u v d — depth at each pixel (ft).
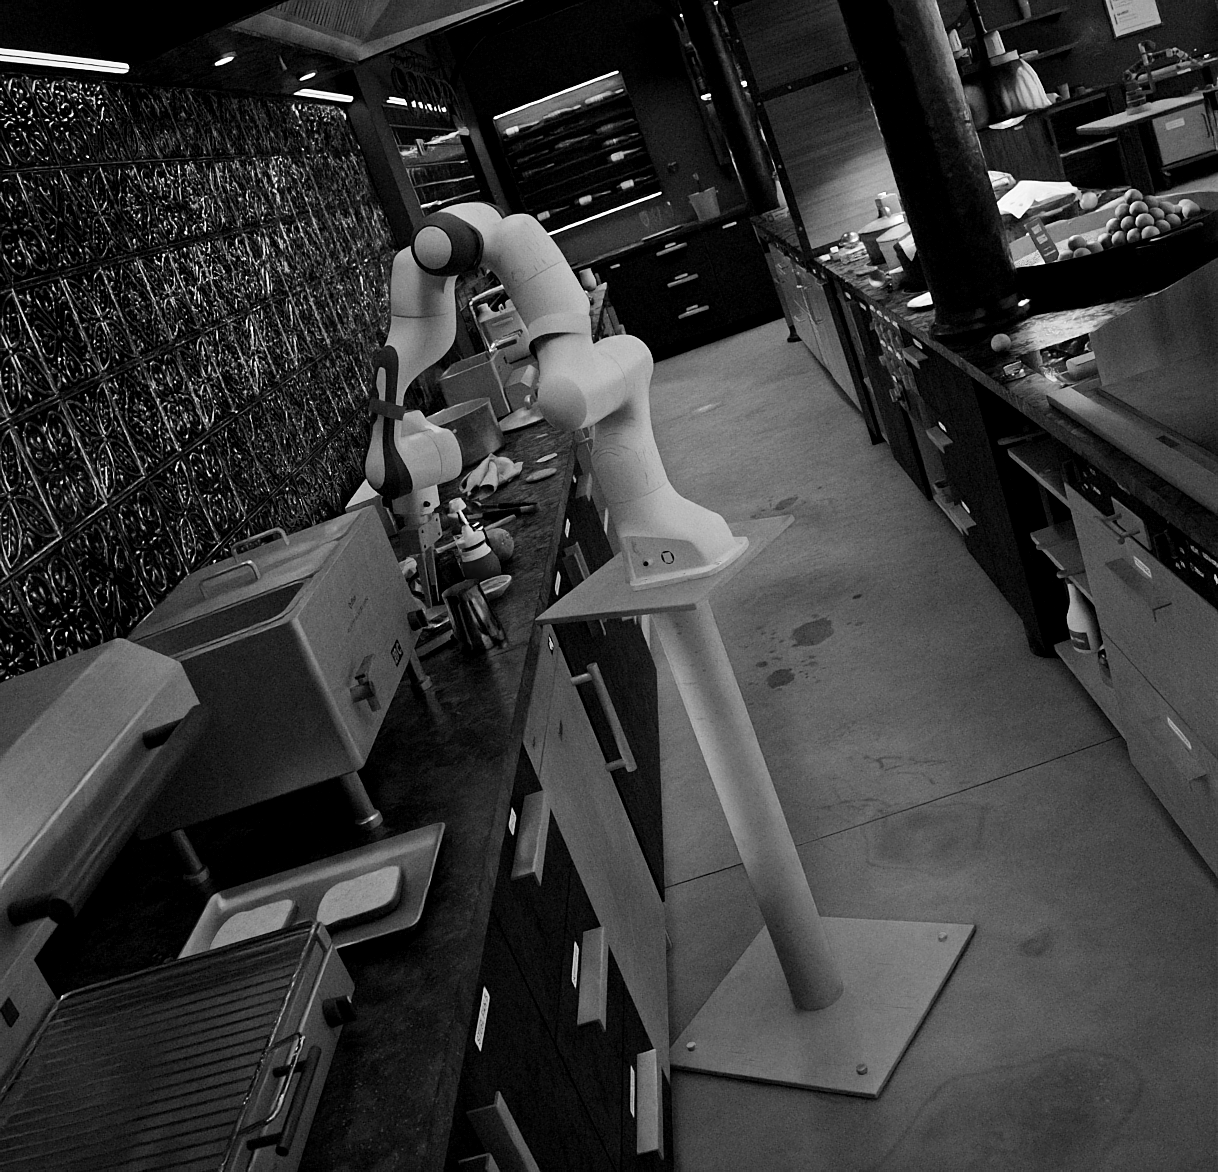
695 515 7.307
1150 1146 6.350
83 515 7.411
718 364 31.066
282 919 5.325
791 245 21.311
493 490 11.804
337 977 4.594
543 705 7.784
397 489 7.548
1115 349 8.049
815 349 24.686
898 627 13.553
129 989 4.666
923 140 10.248
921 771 10.740
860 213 18.542
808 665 13.495
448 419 14.104
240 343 10.958
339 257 15.205
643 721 11.617
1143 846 8.699
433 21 14.634
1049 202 12.875
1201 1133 6.289
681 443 24.781
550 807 6.547
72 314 8.010
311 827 6.247
